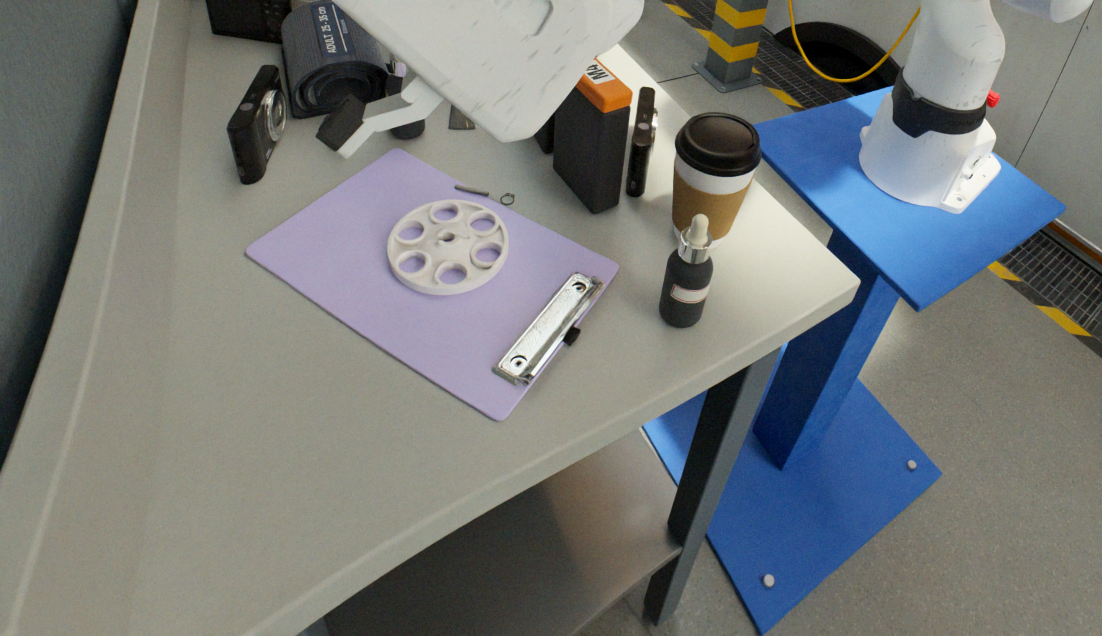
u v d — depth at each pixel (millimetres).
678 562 727
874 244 702
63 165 311
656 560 688
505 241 449
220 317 347
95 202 295
